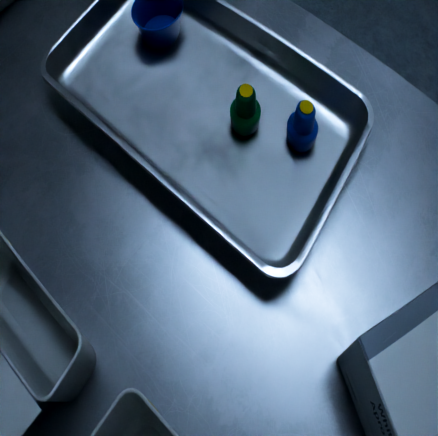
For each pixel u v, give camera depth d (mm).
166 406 298
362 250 335
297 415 292
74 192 362
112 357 311
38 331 316
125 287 330
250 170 359
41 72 375
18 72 418
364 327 313
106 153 375
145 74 401
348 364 281
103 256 340
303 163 360
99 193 361
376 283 324
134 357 311
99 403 299
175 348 313
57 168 372
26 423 237
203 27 420
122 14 433
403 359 244
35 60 422
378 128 376
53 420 294
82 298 328
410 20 1650
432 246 333
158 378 305
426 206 346
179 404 298
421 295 258
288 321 317
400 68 1551
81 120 389
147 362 309
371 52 1581
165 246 342
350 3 1683
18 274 333
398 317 254
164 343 314
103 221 351
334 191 320
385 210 346
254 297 325
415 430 228
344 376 297
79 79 403
